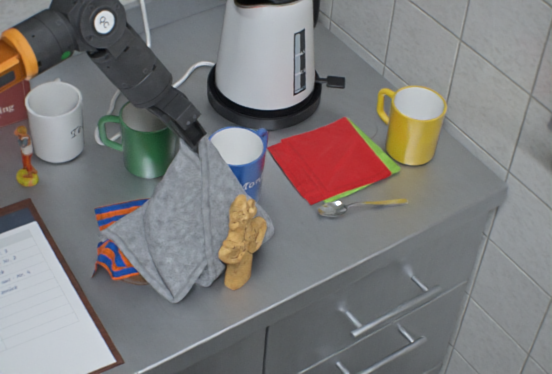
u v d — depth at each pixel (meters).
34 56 1.014
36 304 1.280
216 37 1.709
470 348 1.781
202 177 1.249
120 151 1.470
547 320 1.562
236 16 1.451
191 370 1.327
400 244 1.402
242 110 1.542
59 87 1.465
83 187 1.441
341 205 1.434
